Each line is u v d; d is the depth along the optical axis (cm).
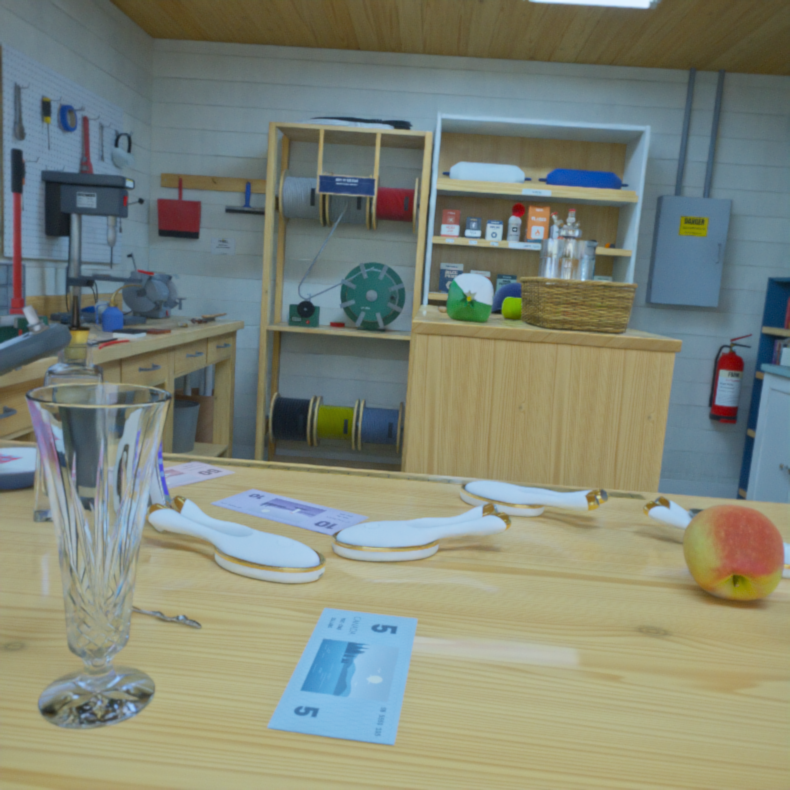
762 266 428.7
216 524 64.7
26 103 299.0
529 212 397.1
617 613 58.4
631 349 182.2
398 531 66.6
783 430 337.7
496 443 187.3
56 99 321.7
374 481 91.3
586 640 53.5
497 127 402.1
